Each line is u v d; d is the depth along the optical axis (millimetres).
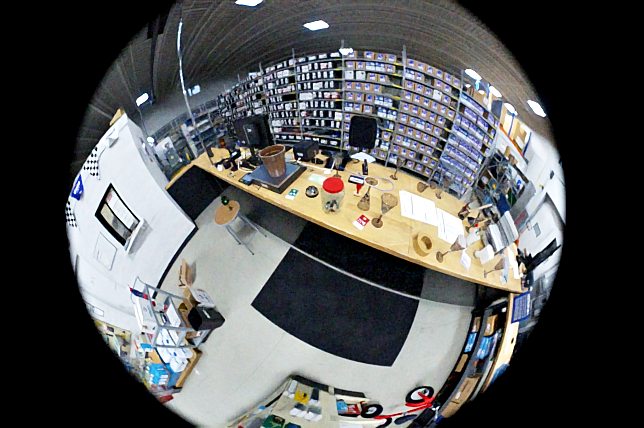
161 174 1374
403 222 599
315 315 1007
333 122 2491
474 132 822
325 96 2087
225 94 2873
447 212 604
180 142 2810
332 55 1280
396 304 966
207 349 495
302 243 1255
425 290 740
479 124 607
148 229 778
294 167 813
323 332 877
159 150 1606
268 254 1487
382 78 1319
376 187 787
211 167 1213
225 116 3805
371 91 1612
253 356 624
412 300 945
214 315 789
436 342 430
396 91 2287
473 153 1064
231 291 1143
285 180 746
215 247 1535
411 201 682
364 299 1073
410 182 815
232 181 943
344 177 867
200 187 1862
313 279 1270
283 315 1005
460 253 404
